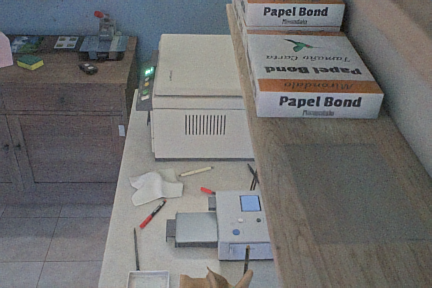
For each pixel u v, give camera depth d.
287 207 0.643
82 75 2.169
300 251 0.579
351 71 0.876
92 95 2.167
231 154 1.686
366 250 0.584
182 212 1.429
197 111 1.575
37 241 2.357
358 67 0.891
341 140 0.781
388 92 0.861
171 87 1.537
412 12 0.240
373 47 0.931
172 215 1.470
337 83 0.835
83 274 2.201
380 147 0.769
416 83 0.758
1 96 2.148
